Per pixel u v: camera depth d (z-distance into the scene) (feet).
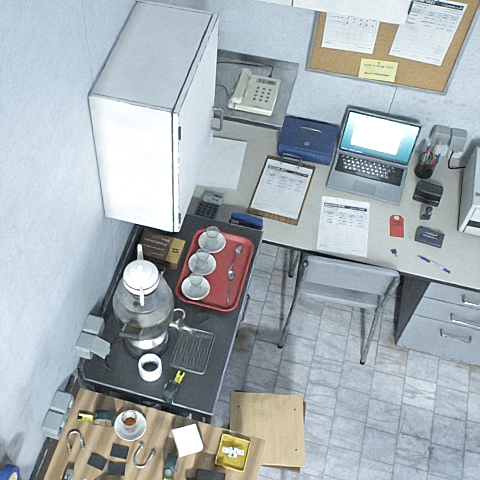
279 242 10.145
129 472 7.871
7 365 6.137
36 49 5.190
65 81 5.891
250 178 10.824
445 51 9.438
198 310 9.073
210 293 9.196
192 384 8.506
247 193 10.662
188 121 6.848
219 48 10.603
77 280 7.566
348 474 10.702
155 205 7.535
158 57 6.740
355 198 10.551
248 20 10.046
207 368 8.618
